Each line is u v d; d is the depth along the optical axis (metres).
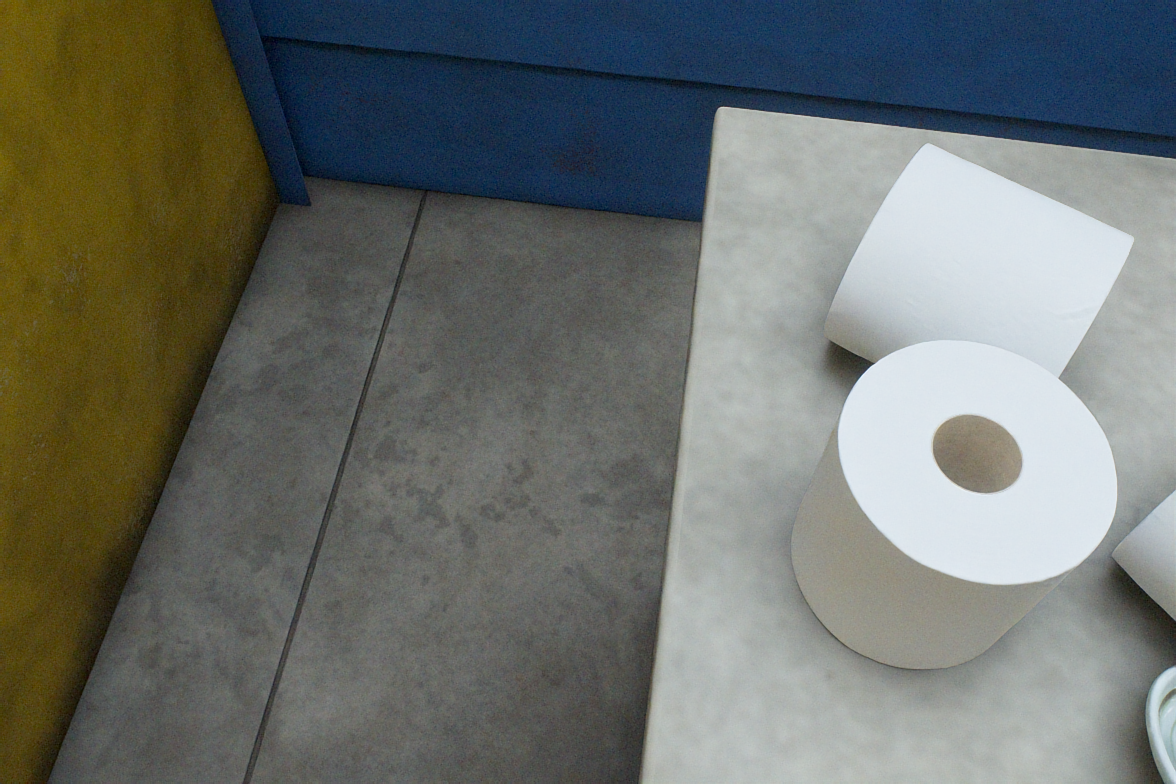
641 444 1.553
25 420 1.143
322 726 1.325
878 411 0.449
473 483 1.515
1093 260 0.491
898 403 0.452
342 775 1.293
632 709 1.342
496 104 1.625
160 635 1.386
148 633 1.387
